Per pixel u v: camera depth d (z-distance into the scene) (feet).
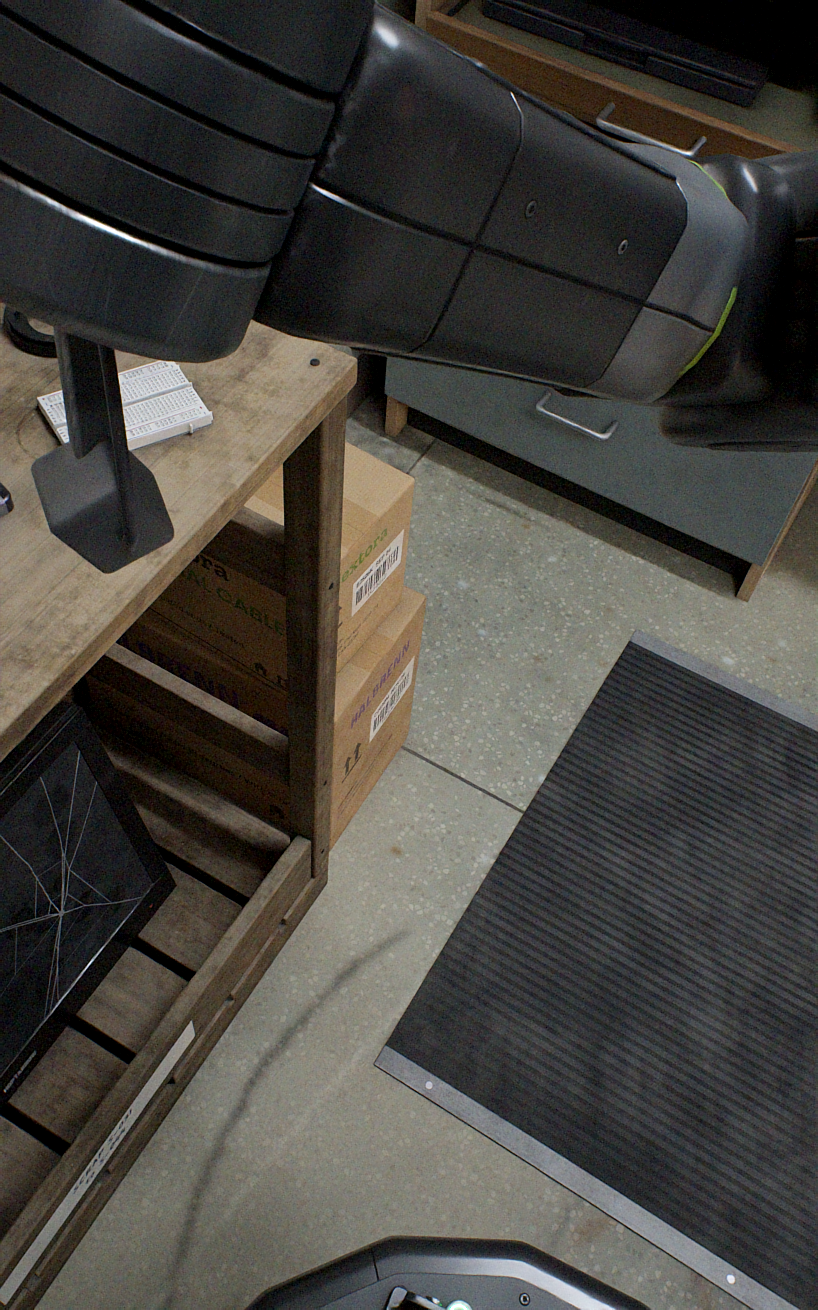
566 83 4.085
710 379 1.203
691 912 4.518
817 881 4.629
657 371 1.163
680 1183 3.978
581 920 4.465
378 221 0.767
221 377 2.388
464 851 4.599
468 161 0.789
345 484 3.574
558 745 4.900
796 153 1.302
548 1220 3.891
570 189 0.891
